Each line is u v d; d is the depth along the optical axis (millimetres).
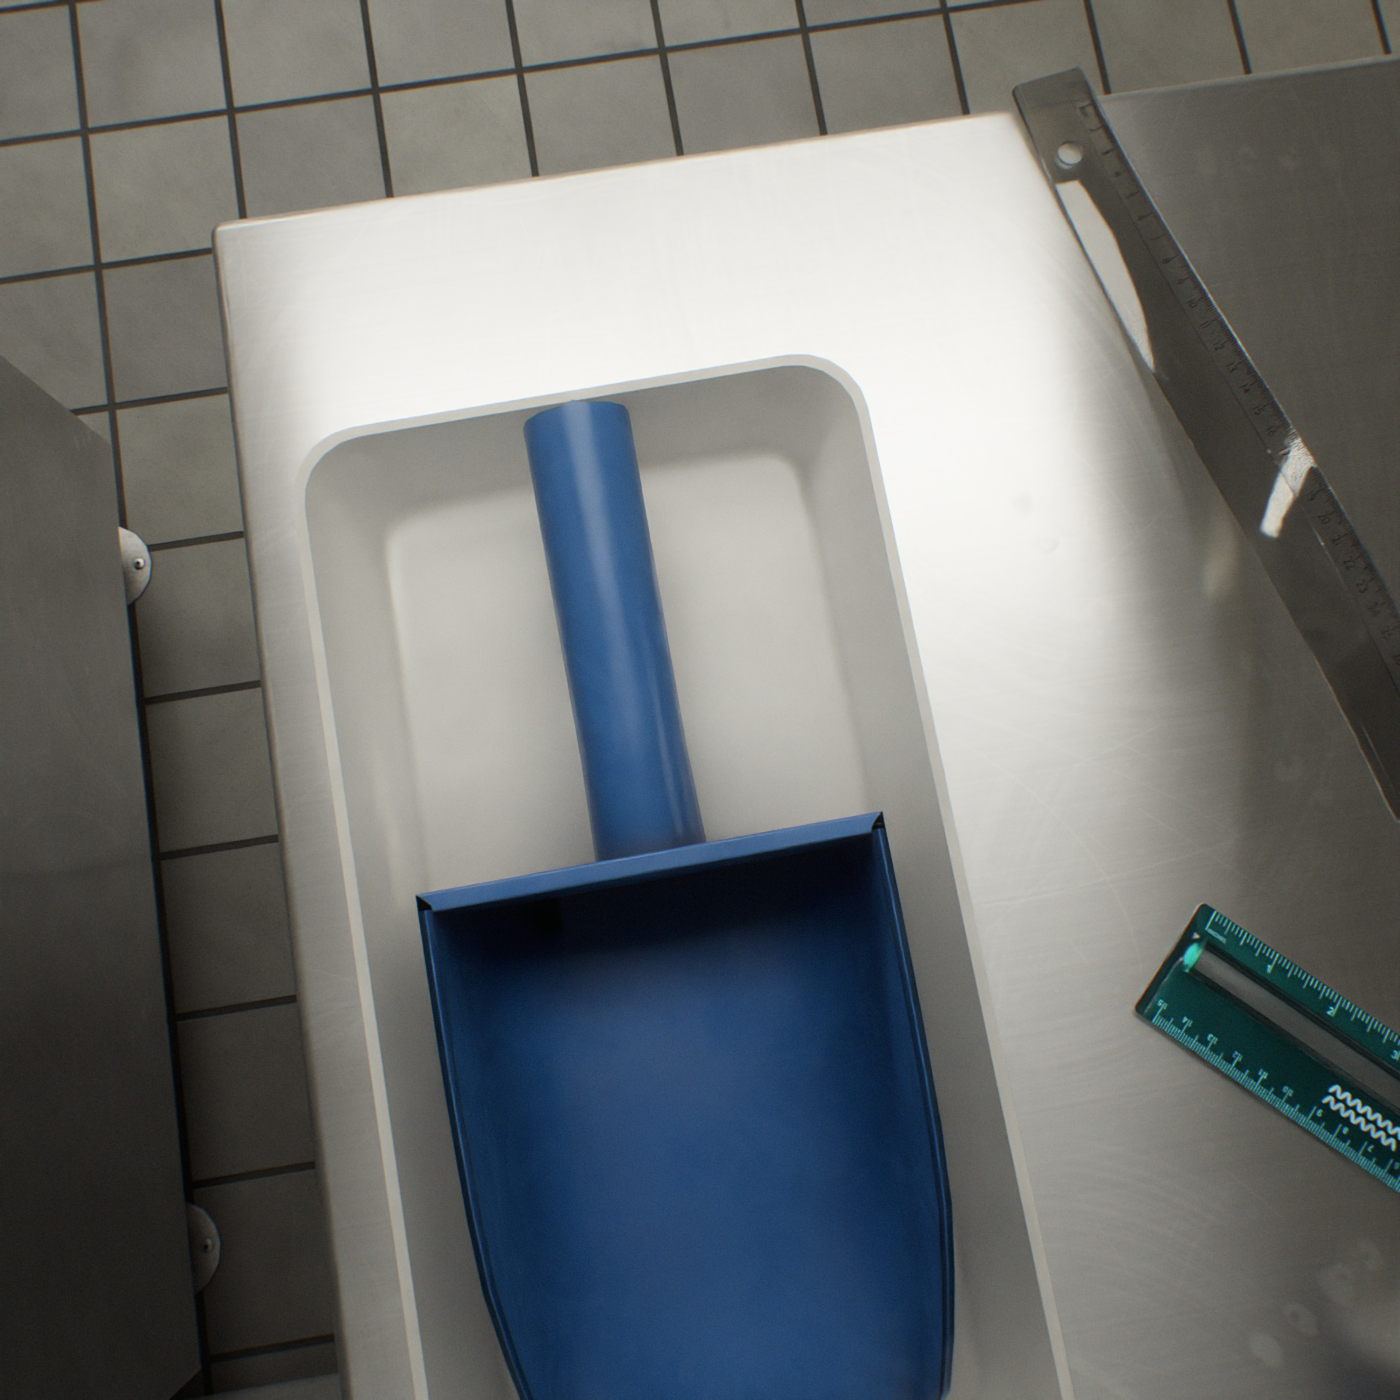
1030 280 521
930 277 520
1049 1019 477
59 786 1044
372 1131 469
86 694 1121
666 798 404
